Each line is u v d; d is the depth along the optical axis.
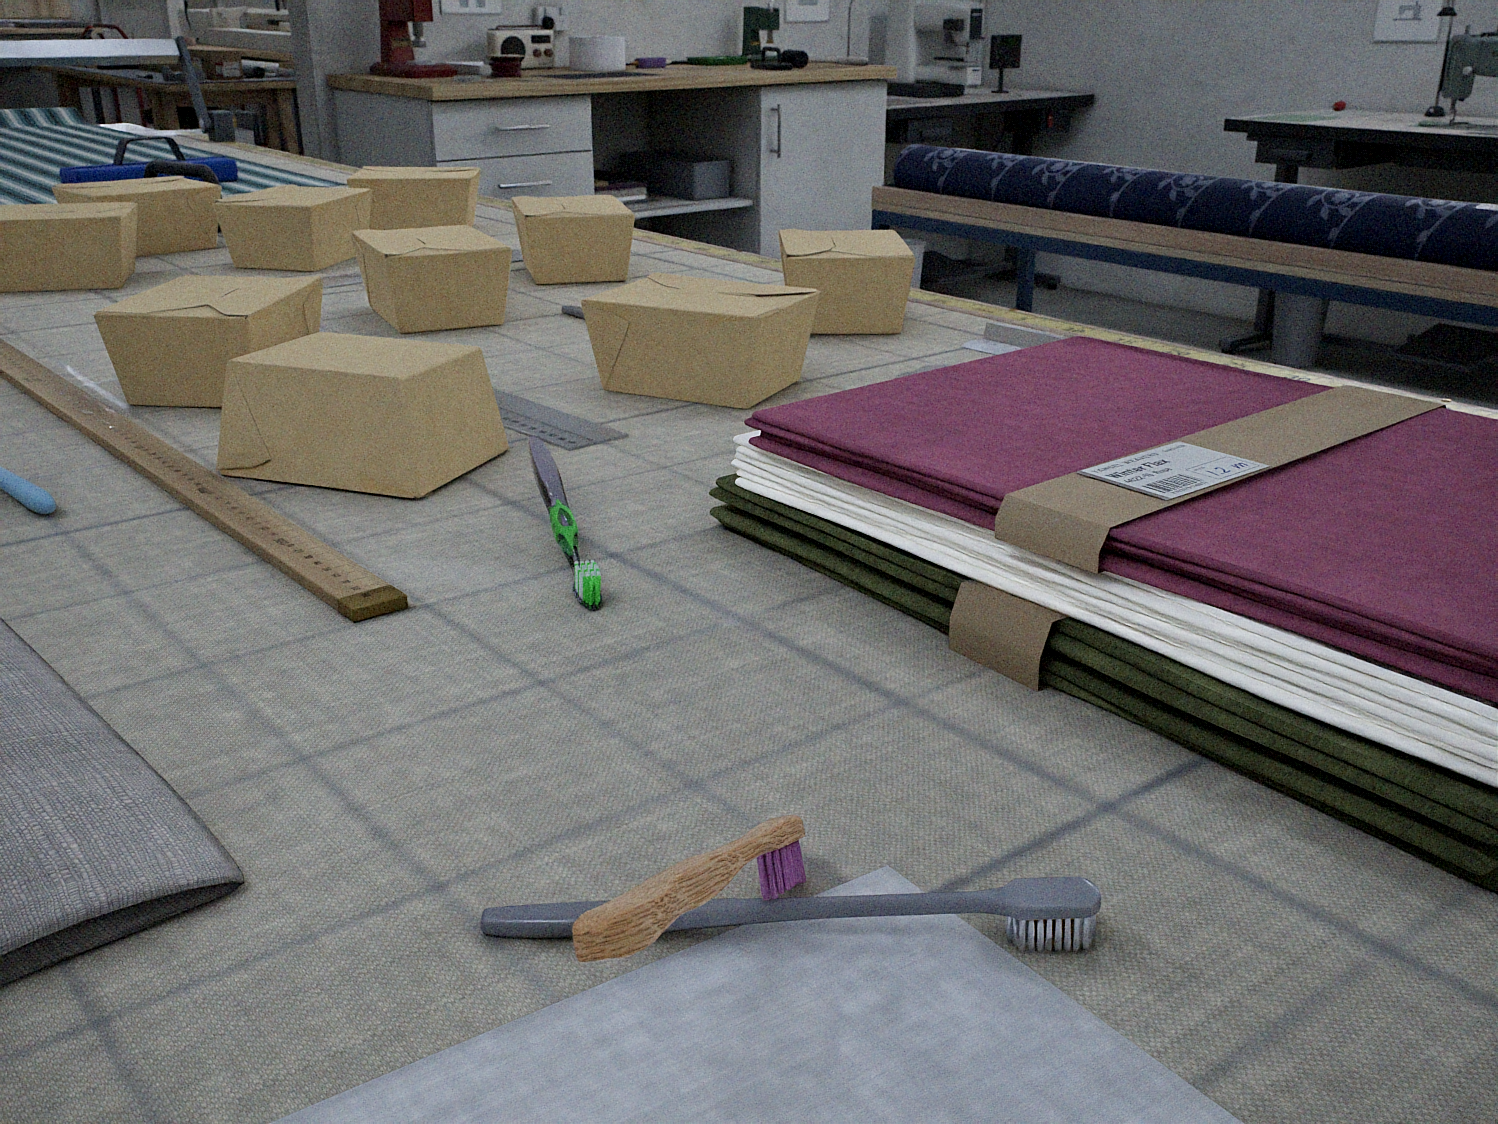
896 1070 0.374
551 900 0.444
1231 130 4.648
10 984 0.408
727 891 0.448
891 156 5.971
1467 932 0.431
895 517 0.637
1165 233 2.649
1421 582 0.498
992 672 0.592
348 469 0.795
